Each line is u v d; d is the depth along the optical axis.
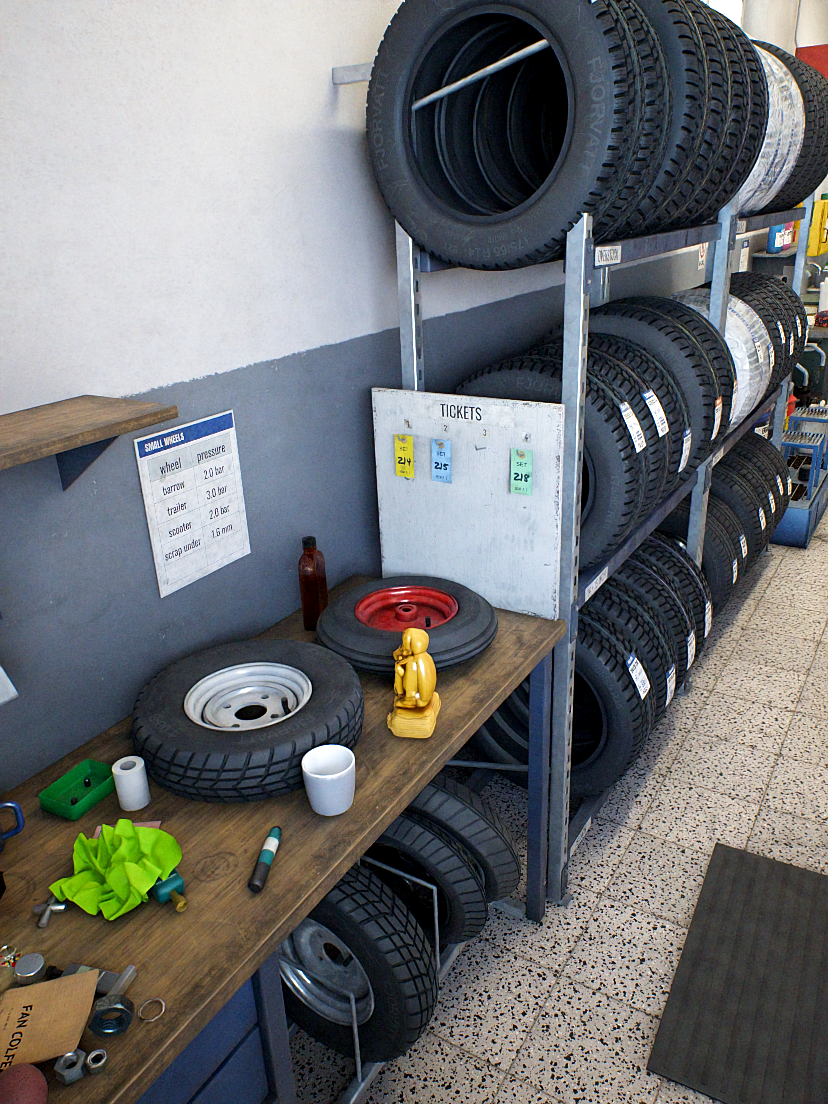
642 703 2.405
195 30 1.507
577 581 1.984
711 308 2.730
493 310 2.652
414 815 1.978
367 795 1.399
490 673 1.741
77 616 1.509
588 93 1.550
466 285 2.481
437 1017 2.026
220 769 1.352
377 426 2.014
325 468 2.055
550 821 2.245
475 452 1.896
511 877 2.062
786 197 3.310
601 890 2.373
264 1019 1.225
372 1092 1.863
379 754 1.501
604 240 2.003
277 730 1.398
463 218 1.780
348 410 2.093
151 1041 1.001
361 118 1.940
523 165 2.252
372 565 2.312
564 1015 2.018
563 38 1.544
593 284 2.902
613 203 1.718
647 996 2.057
